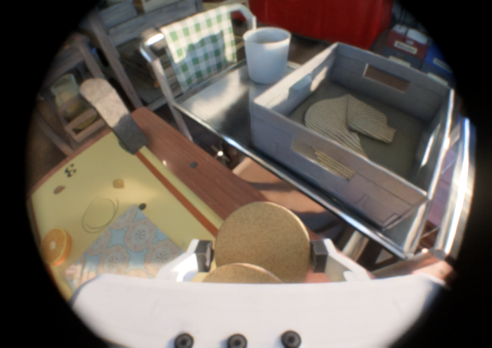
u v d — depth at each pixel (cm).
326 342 6.6
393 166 37.1
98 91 32.8
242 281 12.4
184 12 132.6
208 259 13.7
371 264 93.8
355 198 31.3
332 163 37.9
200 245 13.8
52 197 38.1
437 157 24.7
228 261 13.7
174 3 123.0
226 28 60.4
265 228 14.3
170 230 32.7
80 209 36.0
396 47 172.5
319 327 7.2
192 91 57.3
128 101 194.7
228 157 73.4
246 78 60.6
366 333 6.7
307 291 9.0
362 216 32.9
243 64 66.0
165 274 11.1
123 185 38.8
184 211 34.6
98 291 8.7
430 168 25.3
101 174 40.9
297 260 13.4
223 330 7.3
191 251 13.2
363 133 41.7
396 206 25.8
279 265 13.4
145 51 45.1
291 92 54.8
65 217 35.1
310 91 49.6
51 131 111.3
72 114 144.8
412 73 39.1
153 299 8.6
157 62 46.0
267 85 57.6
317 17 204.9
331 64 50.6
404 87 180.0
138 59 187.4
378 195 27.0
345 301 8.2
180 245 31.1
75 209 36.1
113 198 37.1
